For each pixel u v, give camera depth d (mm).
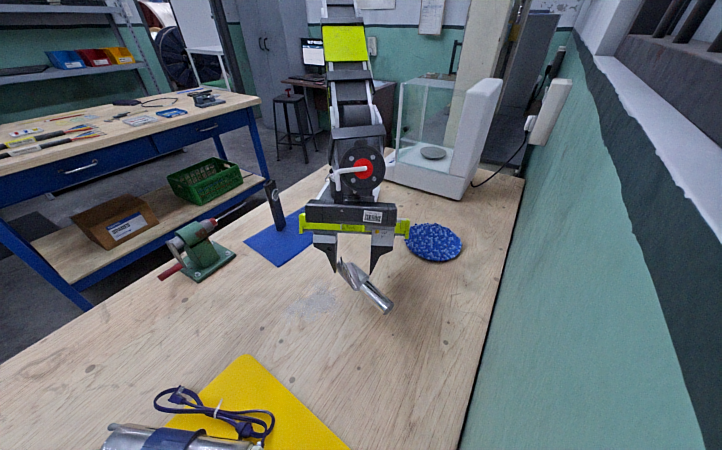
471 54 919
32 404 386
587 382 129
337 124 384
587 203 226
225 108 1664
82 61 2281
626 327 117
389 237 429
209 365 430
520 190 865
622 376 108
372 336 469
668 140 157
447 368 427
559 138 534
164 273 531
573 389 139
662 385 88
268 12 2869
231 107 1695
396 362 434
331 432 358
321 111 3711
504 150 1124
